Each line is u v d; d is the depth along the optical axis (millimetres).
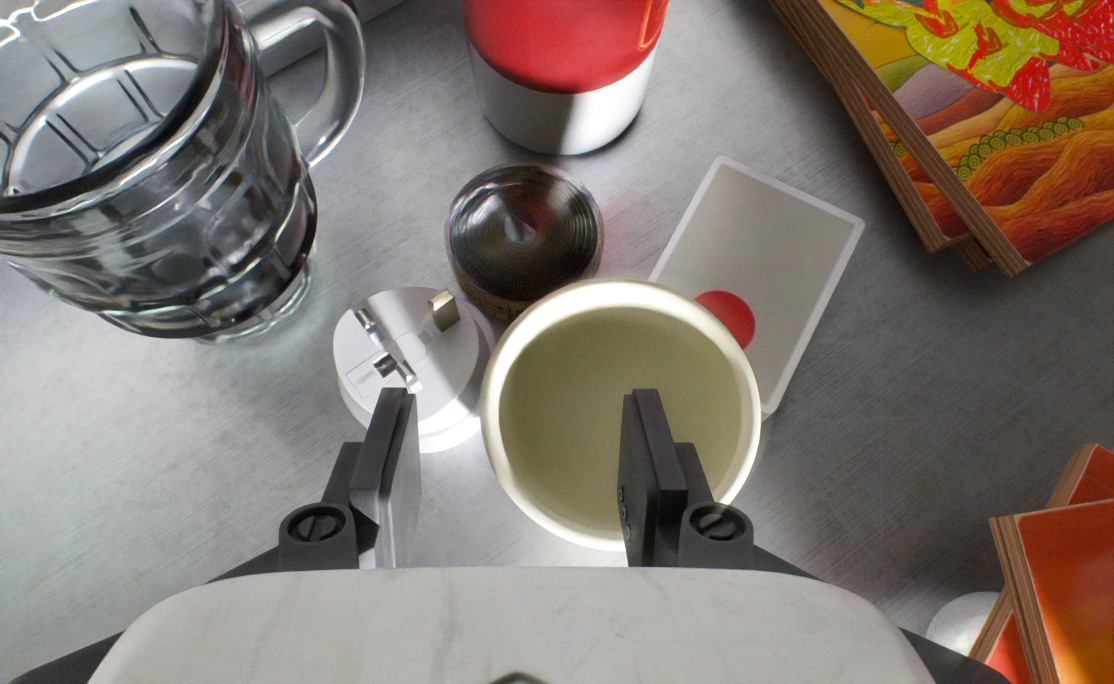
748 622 98
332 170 337
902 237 330
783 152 342
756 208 315
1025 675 232
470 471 300
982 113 313
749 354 297
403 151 340
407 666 91
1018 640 235
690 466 163
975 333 318
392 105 347
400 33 358
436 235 329
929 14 326
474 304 319
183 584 287
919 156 316
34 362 311
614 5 255
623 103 316
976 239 319
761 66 355
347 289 321
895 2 327
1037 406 310
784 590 104
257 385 309
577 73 284
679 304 251
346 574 104
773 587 104
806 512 297
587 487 288
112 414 305
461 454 301
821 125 346
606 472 292
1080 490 247
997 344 317
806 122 346
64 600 285
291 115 345
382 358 271
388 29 358
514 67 287
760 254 309
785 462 302
